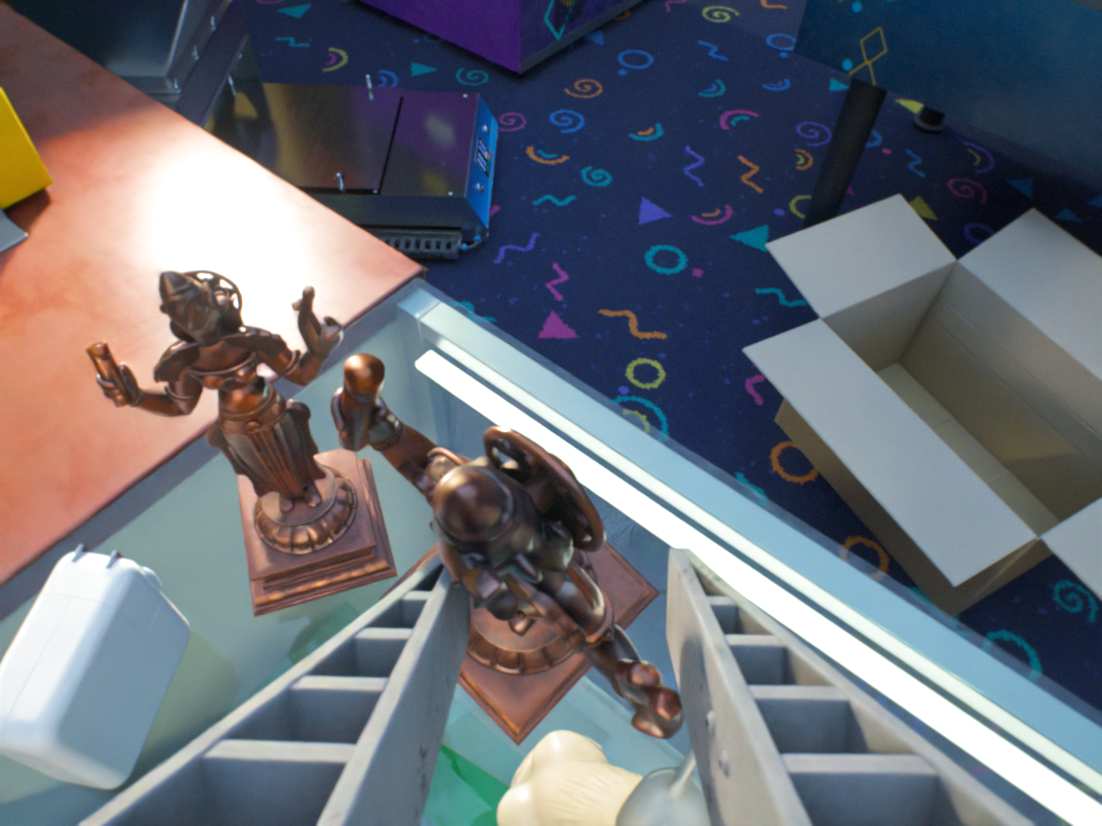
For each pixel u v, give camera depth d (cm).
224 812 7.9
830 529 149.9
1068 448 144.1
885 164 222.1
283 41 254.8
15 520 44.4
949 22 131.3
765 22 271.0
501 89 240.2
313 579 41.5
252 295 55.7
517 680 27.4
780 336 136.3
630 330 180.1
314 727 9.4
